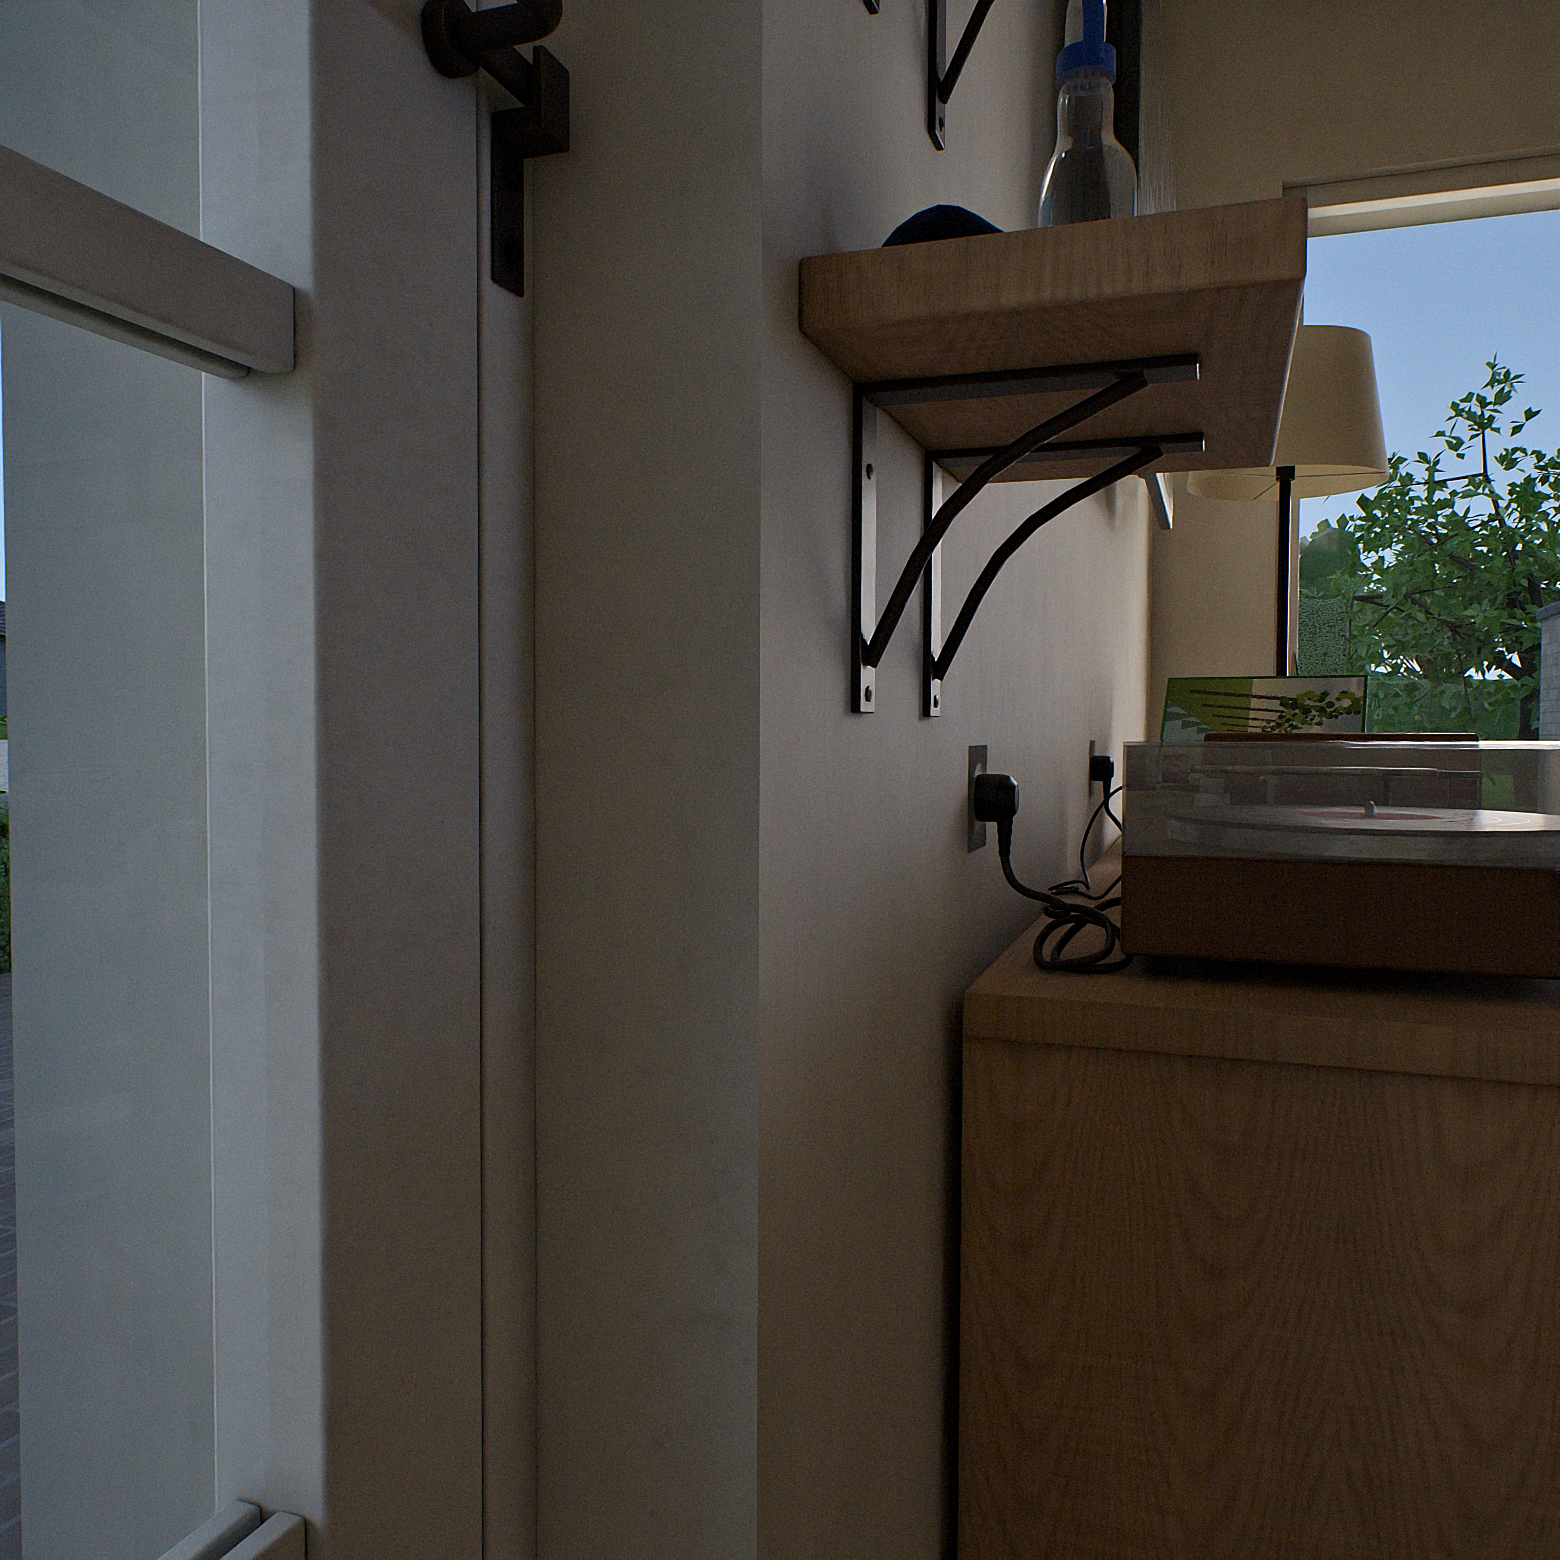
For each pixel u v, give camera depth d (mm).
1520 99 2859
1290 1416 792
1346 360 2434
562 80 508
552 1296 550
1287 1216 789
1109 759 1775
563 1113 546
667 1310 533
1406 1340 769
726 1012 519
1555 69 2835
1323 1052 768
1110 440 742
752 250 505
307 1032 420
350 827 429
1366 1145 773
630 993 533
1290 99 3015
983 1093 849
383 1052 447
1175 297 501
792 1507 567
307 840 417
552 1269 550
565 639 538
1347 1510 783
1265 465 814
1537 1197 743
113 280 344
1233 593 3092
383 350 441
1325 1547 788
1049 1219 838
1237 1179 798
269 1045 425
